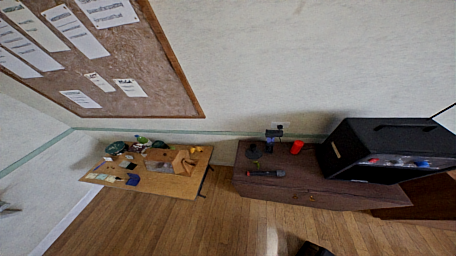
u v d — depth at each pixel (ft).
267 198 4.018
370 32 1.422
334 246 3.627
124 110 3.443
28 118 4.170
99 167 4.414
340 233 3.805
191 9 1.494
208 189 5.364
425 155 1.438
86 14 1.666
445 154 1.414
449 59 1.513
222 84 2.304
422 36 1.384
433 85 1.777
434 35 1.364
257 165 3.007
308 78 1.967
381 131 1.754
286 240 3.864
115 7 1.555
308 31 1.497
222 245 3.994
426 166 1.551
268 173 2.762
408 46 1.472
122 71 2.356
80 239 4.691
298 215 4.271
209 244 4.057
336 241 3.695
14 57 2.472
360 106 2.243
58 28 1.875
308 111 2.524
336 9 1.316
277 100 2.415
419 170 1.738
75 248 4.507
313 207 4.115
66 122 4.824
